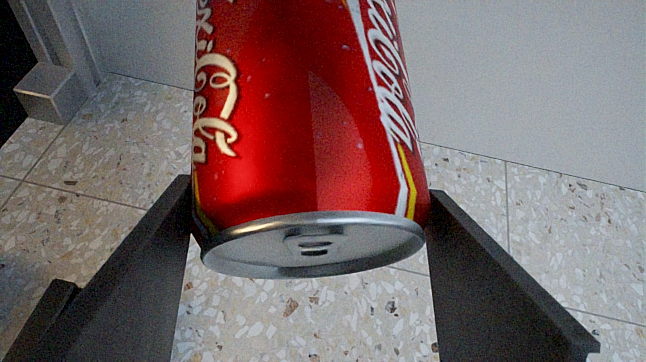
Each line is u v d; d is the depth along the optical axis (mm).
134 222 368
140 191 385
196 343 317
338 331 333
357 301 348
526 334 78
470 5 334
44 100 393
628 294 377
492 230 401
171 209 102
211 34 125
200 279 345
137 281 80
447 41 361
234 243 119
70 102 416
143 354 86
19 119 1360
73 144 407
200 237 115
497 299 89
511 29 342
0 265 335
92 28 420
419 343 334
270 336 326
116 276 72
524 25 337
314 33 114
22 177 381
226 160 106
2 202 365
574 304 367
